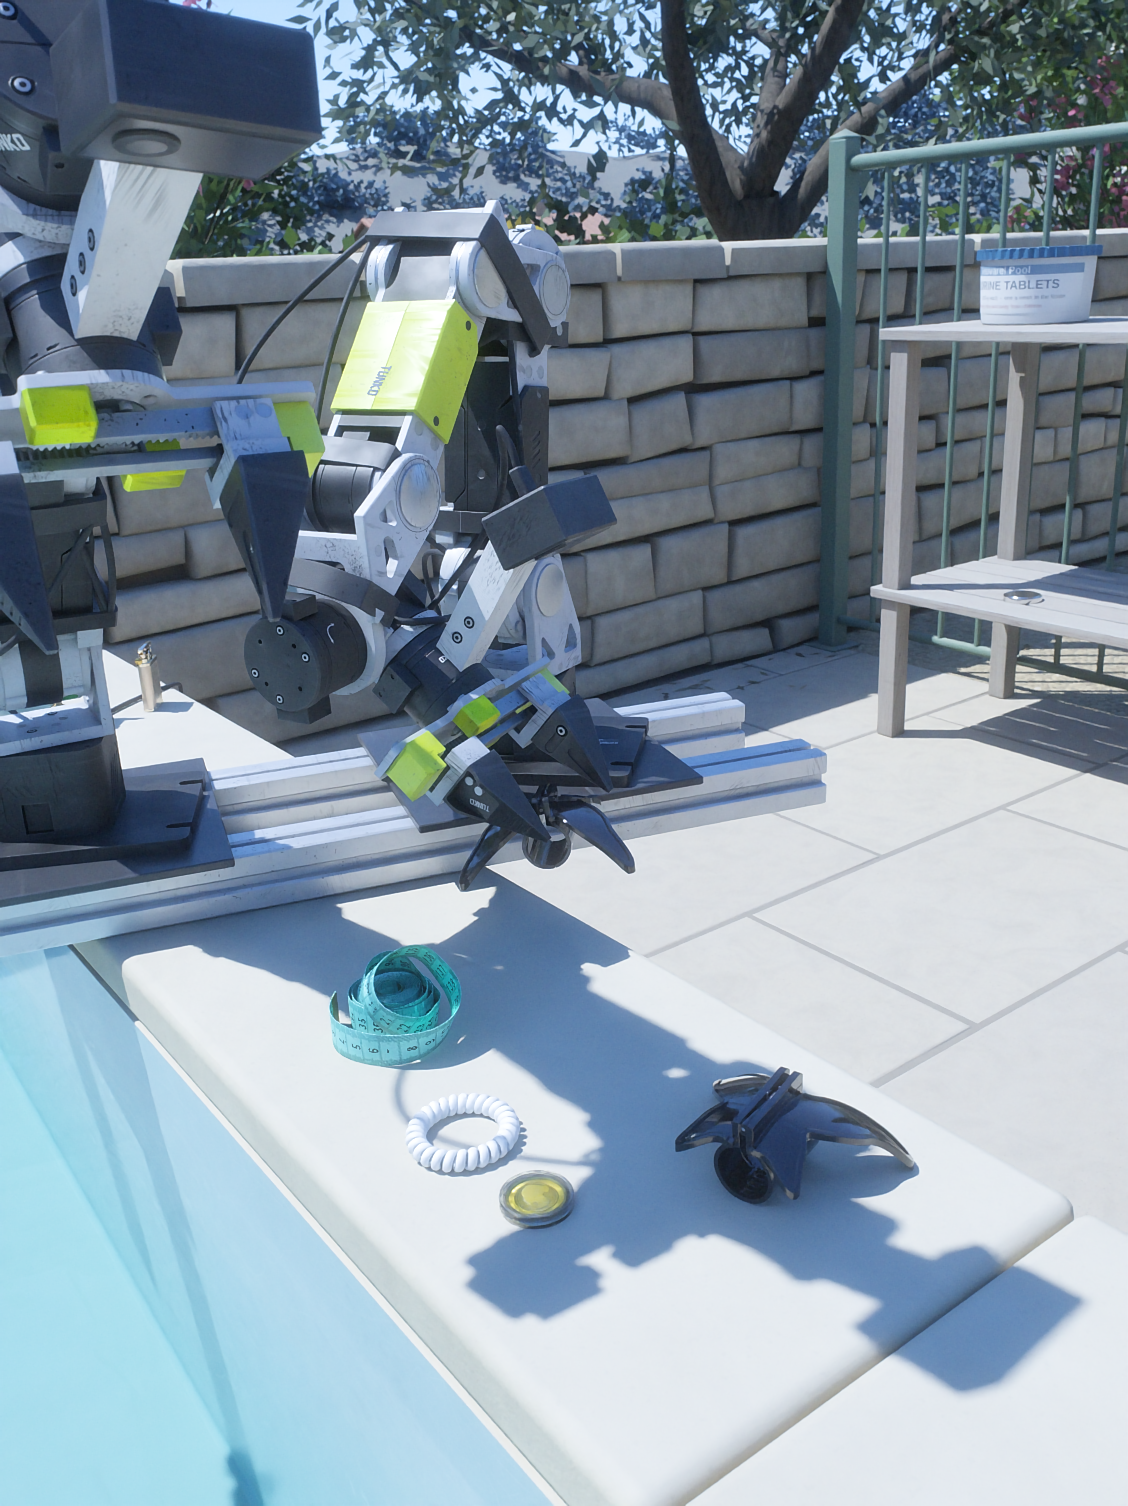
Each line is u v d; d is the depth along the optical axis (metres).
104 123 0.380
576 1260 0.550
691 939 1.902
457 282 0.800
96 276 0.455
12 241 0.484
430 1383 0.559
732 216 7.382
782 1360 0.496
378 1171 0.611
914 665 3.123
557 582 0.929
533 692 0.834
